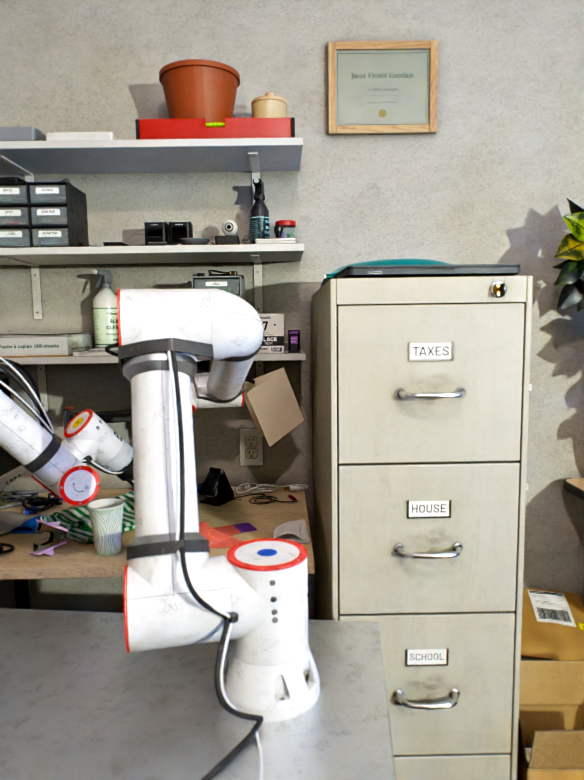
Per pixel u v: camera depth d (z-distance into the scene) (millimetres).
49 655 995
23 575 1251
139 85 1728
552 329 1820
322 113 1742
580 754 1207
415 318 1127
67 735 800
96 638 1047
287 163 1675
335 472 1160
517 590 1192
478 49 1725
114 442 1333
